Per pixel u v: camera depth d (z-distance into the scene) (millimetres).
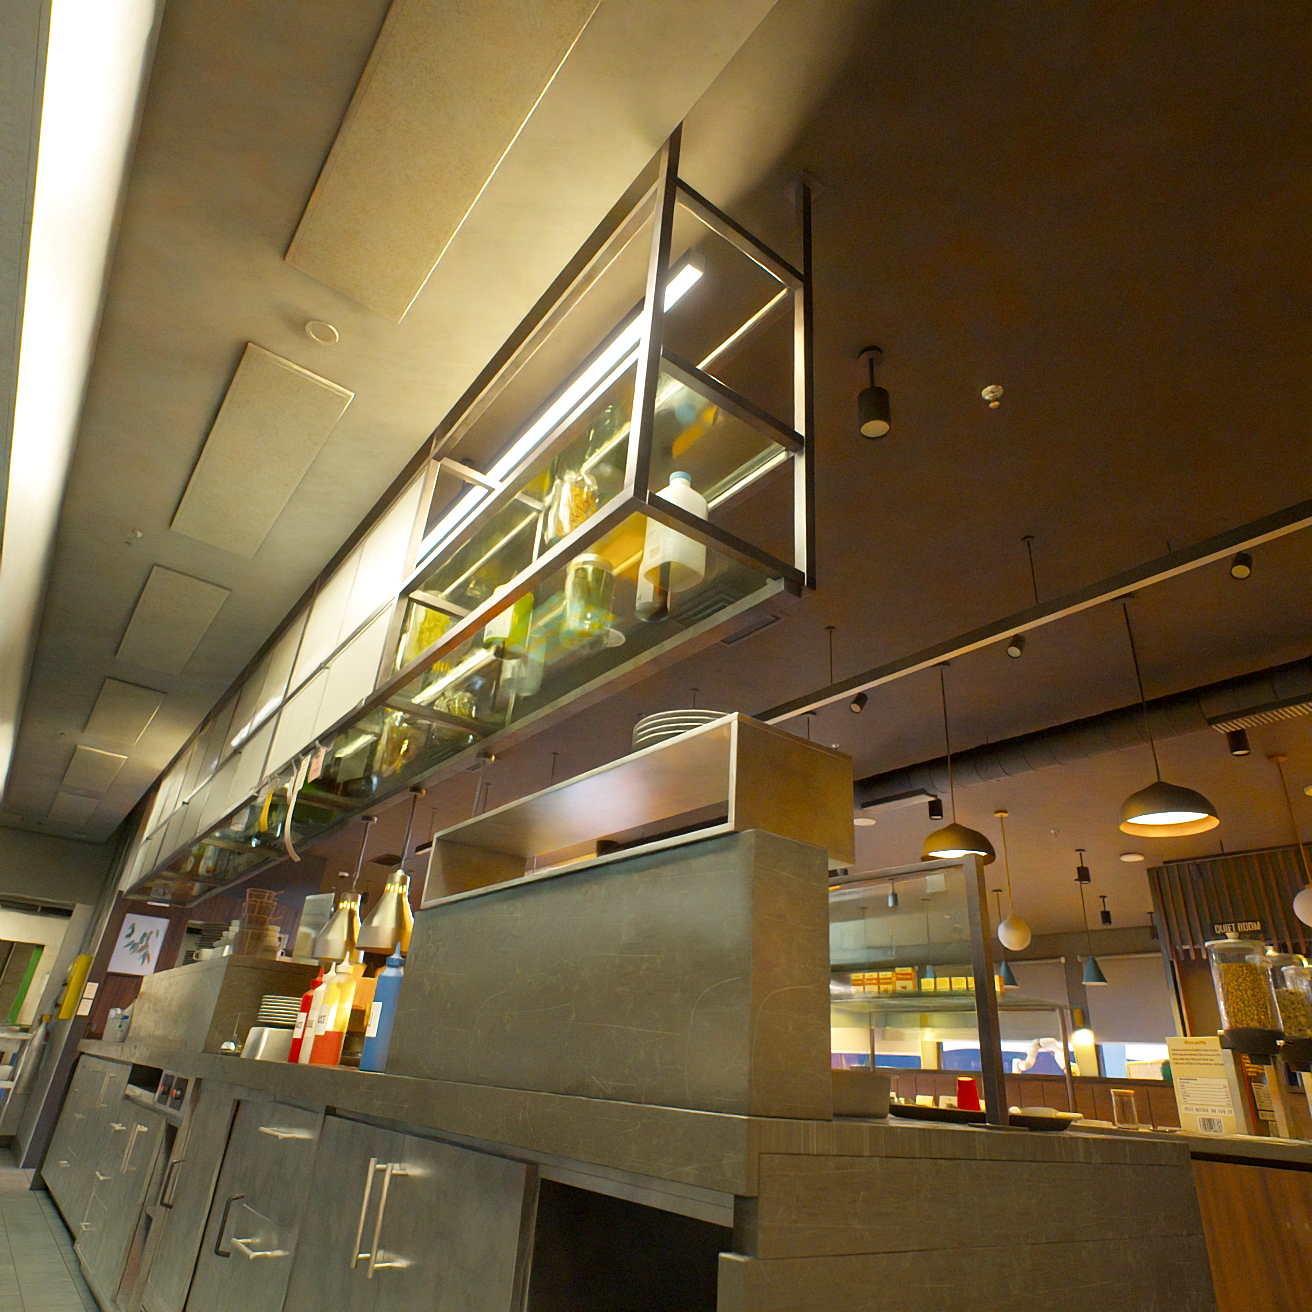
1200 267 2278
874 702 4930
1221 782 5669
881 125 2007
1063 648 4195
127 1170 3513
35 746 5874
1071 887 8588
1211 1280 1365
